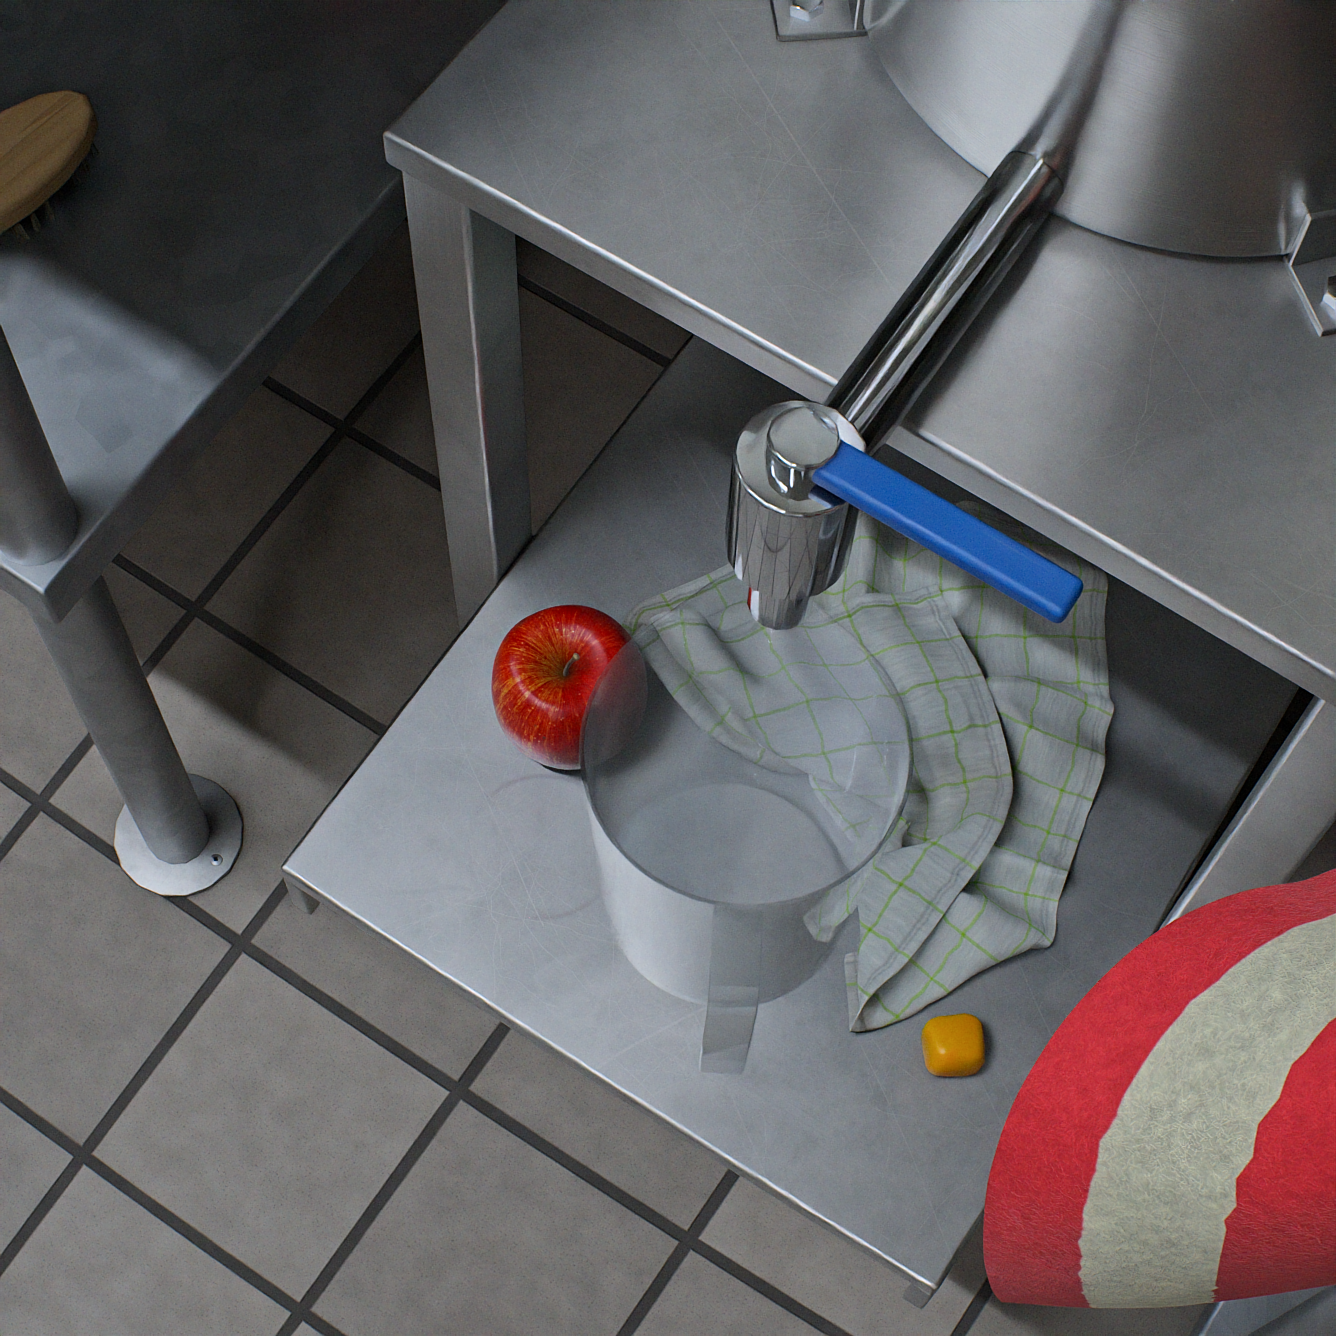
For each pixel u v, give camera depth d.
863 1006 1.084
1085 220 0.852
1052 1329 1.300
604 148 0.873
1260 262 0.863
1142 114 0.788
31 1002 1.361
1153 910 1.118
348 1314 1.291
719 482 1.208
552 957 1.100
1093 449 0.825
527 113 0.879
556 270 1.587
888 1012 1.087
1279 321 0.852
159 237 1.113
